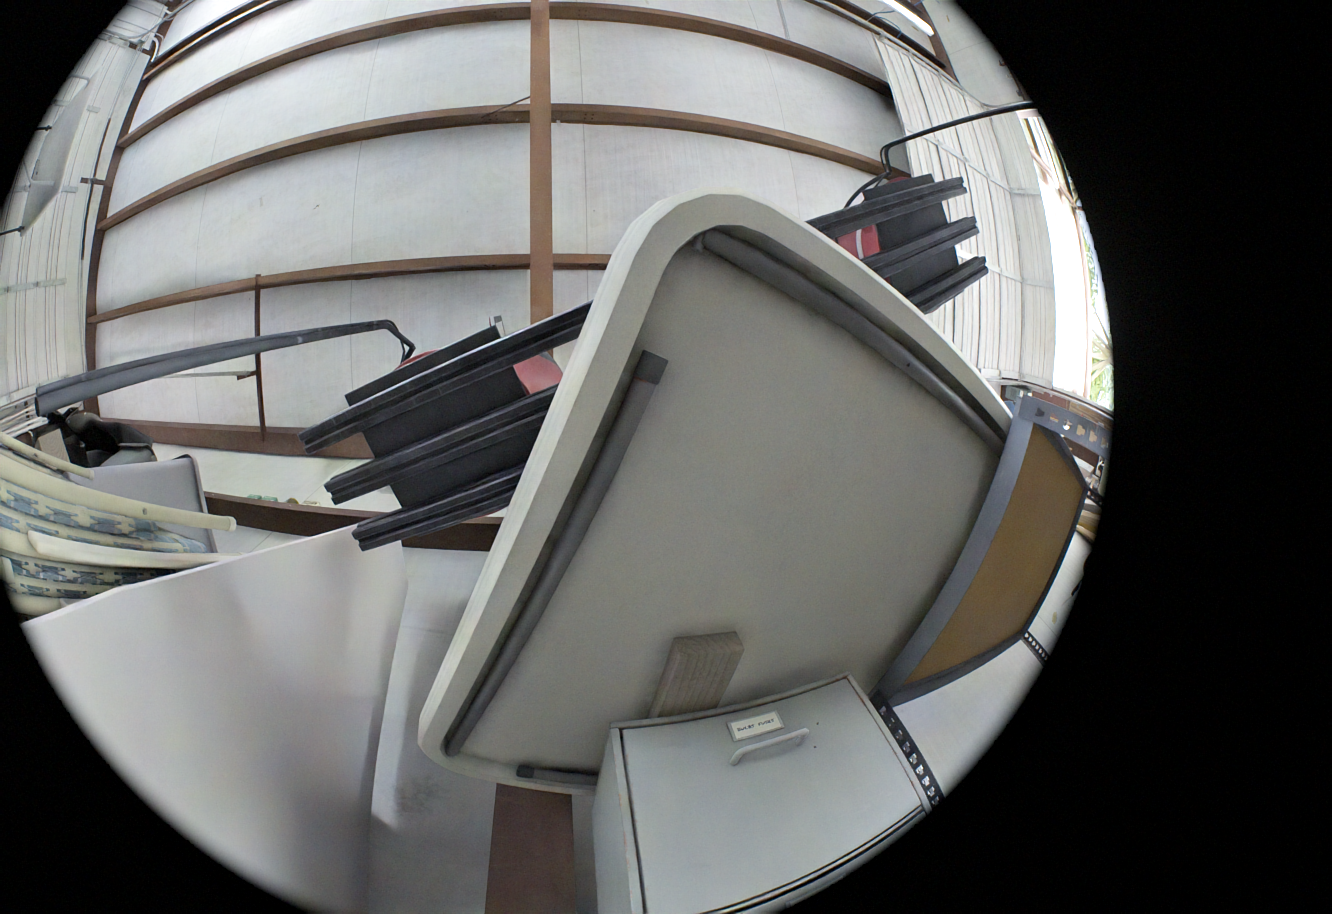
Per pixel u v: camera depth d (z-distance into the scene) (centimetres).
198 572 35.5
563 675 48.4
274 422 339.9
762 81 294.3
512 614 46.1
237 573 44.4
